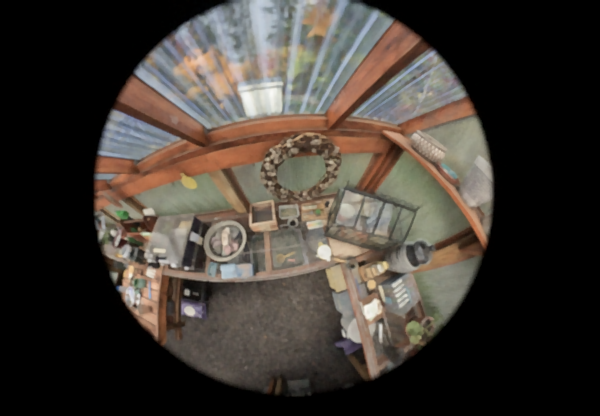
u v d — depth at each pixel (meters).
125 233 0.466
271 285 1.116
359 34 0.095
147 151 0.330
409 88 0.218
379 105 0.363
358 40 0.112
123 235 0.441
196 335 0.558
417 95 0.233
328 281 1.133
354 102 0.260
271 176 0.538
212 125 0.405
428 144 0.273
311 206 0.814
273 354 0.573
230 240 0.591
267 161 0.490
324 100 0.377
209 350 0.471
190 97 0.202
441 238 0.327
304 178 0.793
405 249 0.419
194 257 0.575
